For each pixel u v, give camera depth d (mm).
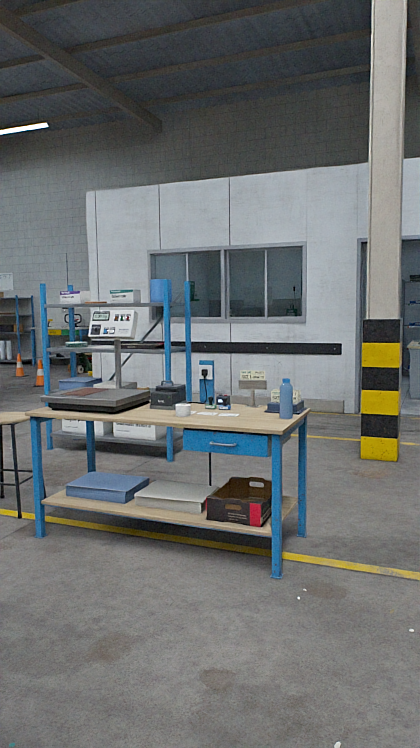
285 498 3283
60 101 11328
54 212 13313
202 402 3447
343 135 10726
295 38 8865
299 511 3275
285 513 3046
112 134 12530
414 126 10255
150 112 12005
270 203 7098
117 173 12588
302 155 11049
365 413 4870
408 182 6479
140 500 3187
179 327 7750
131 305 4893
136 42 8984
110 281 8075
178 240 7616
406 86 10233
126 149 12443
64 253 13333
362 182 6665
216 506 2935
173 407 3238
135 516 3068
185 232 7566
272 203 7088
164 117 12031
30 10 7882
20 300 13957
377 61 4667
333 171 6773
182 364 7793
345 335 6929
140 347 4963
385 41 4628
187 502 3076
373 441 4870
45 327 5260
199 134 11783
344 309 6900
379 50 4652
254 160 11411
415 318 10507
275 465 2727
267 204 7113
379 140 4726
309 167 11024
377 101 4699
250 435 2751
